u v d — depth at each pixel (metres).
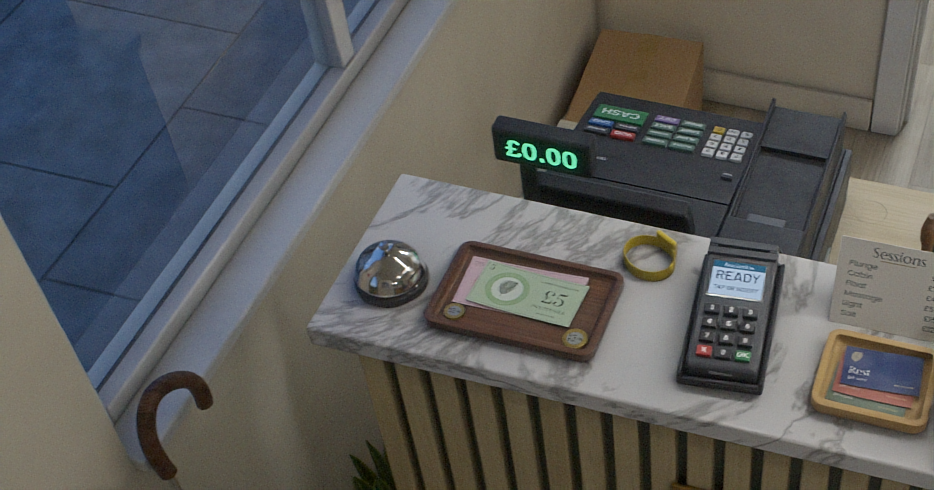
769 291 1.515
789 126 1.996
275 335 2.107
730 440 1.478
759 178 1.927
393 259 1.545
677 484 1.678
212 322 1.954
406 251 1.560
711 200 1.884
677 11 3.280
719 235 1.819
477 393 1.657
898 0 3.068
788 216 1.880
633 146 1.978
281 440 2.207
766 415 1.470
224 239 2.019
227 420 2.023
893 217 2.113
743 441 1.473
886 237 2.085
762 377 1.472
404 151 2.422
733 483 1.648
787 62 3.302
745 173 1.911
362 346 1.541
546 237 1.636
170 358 1.912
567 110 3.281
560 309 1.549
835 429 1.459
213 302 1.978
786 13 3.196
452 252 1.619
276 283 2.074
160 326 1.912
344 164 2.166
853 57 3.237
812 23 3.197
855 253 1.501
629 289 1.584
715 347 1.482
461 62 2.586
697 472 1.652
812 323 1.553
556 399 1.513
